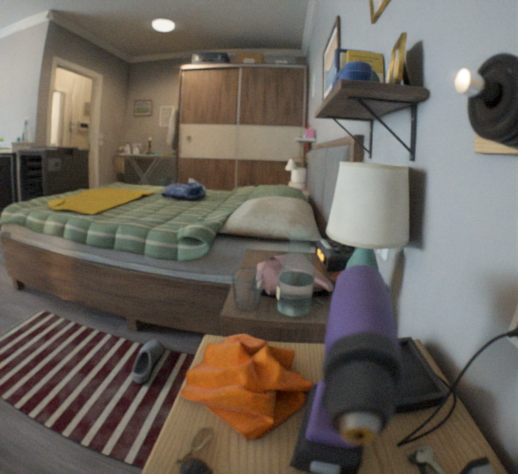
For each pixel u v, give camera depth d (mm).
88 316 1209
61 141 4191
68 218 1178
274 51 3892
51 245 1203
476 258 313
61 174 2081
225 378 302
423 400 239
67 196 1757
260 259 914
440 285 399
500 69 190
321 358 378
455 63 374
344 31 1250
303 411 269
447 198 412
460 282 342
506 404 173
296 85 3371
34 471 338
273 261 791
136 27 2988
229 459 195
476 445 161
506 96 182
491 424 180
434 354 363
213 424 244
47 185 1911
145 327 1218
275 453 205
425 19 457
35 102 2346
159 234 1109
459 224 369
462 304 325
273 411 269
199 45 3748
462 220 361
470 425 191
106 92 3657
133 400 733
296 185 2649
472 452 154
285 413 264
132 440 559
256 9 2657
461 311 323
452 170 400
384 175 486
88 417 598
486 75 214
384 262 684
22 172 1947
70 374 770
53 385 683
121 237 1108
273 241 1163
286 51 3865
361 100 565
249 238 1189
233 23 3022
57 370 766
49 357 822
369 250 561
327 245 890
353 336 158
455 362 300
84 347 957
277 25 3043
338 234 535
